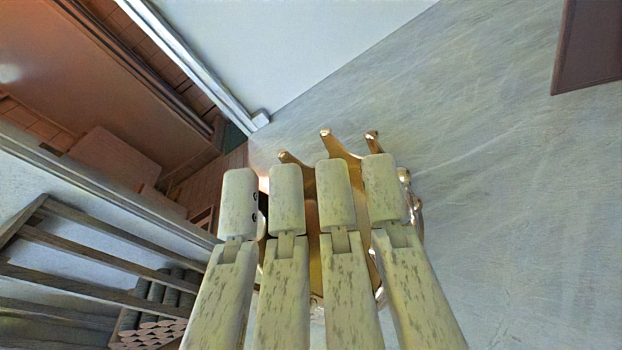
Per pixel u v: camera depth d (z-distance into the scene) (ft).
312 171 0.967
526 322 0.451
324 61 1.536
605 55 0.591
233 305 0.226
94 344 5.149
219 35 1.336
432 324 0.196
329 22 1.399
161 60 8.674
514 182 0.610
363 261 0.249
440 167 0.746
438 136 0.823
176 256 4.112
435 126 0.857
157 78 7.394
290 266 0.251
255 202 0.319
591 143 0.575
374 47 1.506
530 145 0.646
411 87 1.066
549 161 0.598
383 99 1.119
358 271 0.238
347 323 0.203
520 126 0.693
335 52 1.514
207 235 4.522
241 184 0.314
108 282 4.370
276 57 1.466
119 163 6.833
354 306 0.213
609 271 0.437
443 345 0.184
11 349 3.142
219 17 1.284
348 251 0.271
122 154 7.087
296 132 1.357
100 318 4.070
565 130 0.623
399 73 1.183
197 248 4.264
